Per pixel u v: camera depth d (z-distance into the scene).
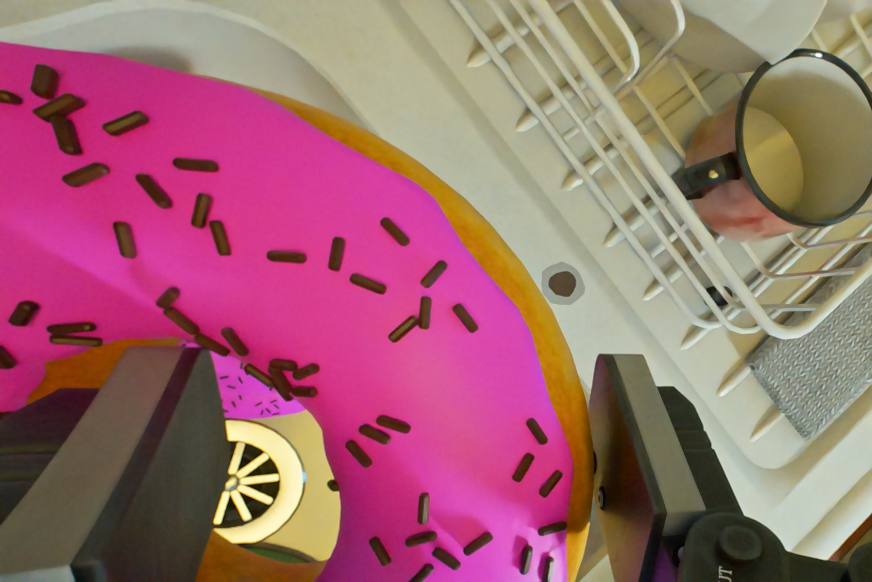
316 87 0.408
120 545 0.072
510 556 0.095
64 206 0.086
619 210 0.449
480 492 0.091
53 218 0.087
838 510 0.509
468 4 0.412
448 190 0.099
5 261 0.090
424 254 0.088
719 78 0.470
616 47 0.444
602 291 0.440
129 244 0.086
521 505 0.094
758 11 0.342
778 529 0.494
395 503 0.091
